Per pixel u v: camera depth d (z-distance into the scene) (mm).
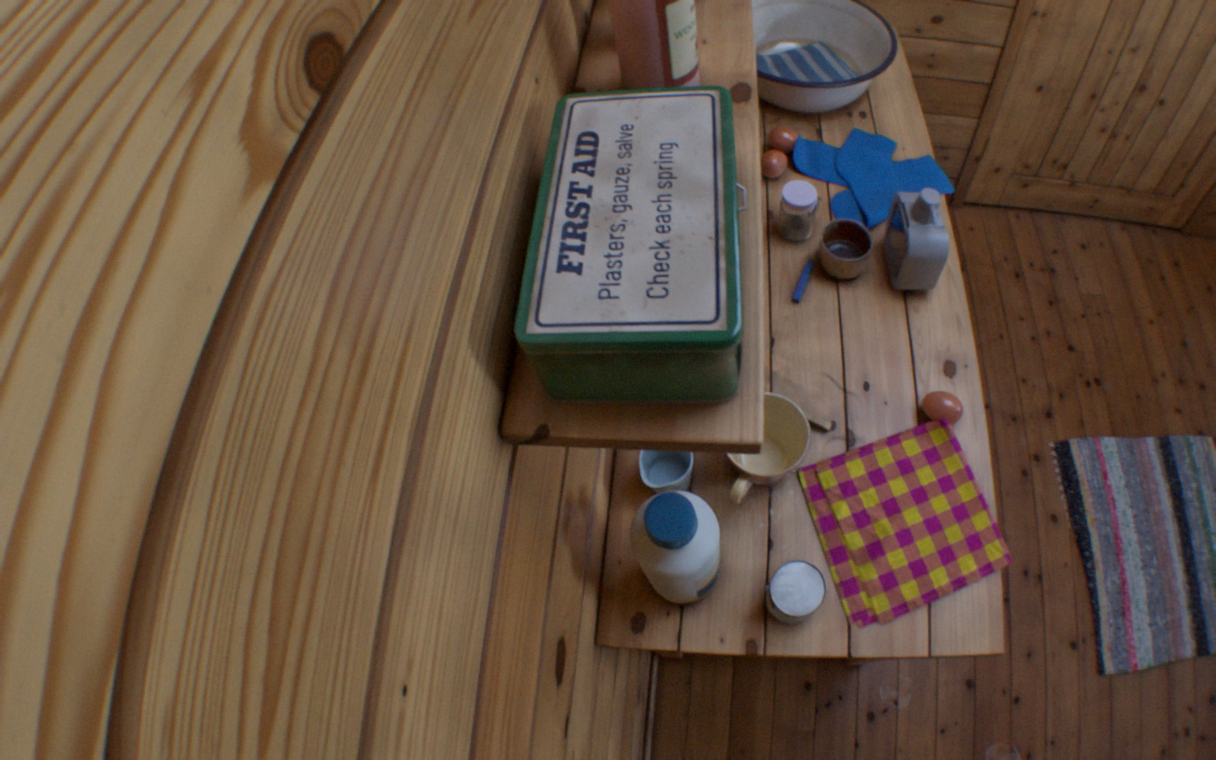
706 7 593
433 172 307
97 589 121
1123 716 1159
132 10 116
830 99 998
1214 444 1386
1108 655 1226
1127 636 1234
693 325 343
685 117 414
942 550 728
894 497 764
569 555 617
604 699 817
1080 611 1289
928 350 848
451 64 313
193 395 168
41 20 89
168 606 146
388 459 278
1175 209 1615
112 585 127
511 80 405
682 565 584
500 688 422
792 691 1324
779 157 976
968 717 1237
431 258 312
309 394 218
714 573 678
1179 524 1319
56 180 105
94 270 121
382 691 265
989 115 1484
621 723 969
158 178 138
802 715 1298
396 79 260
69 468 115
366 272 253
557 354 360
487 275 389
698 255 362
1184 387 1476
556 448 563
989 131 1533
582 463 664
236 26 156
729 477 808
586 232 379
